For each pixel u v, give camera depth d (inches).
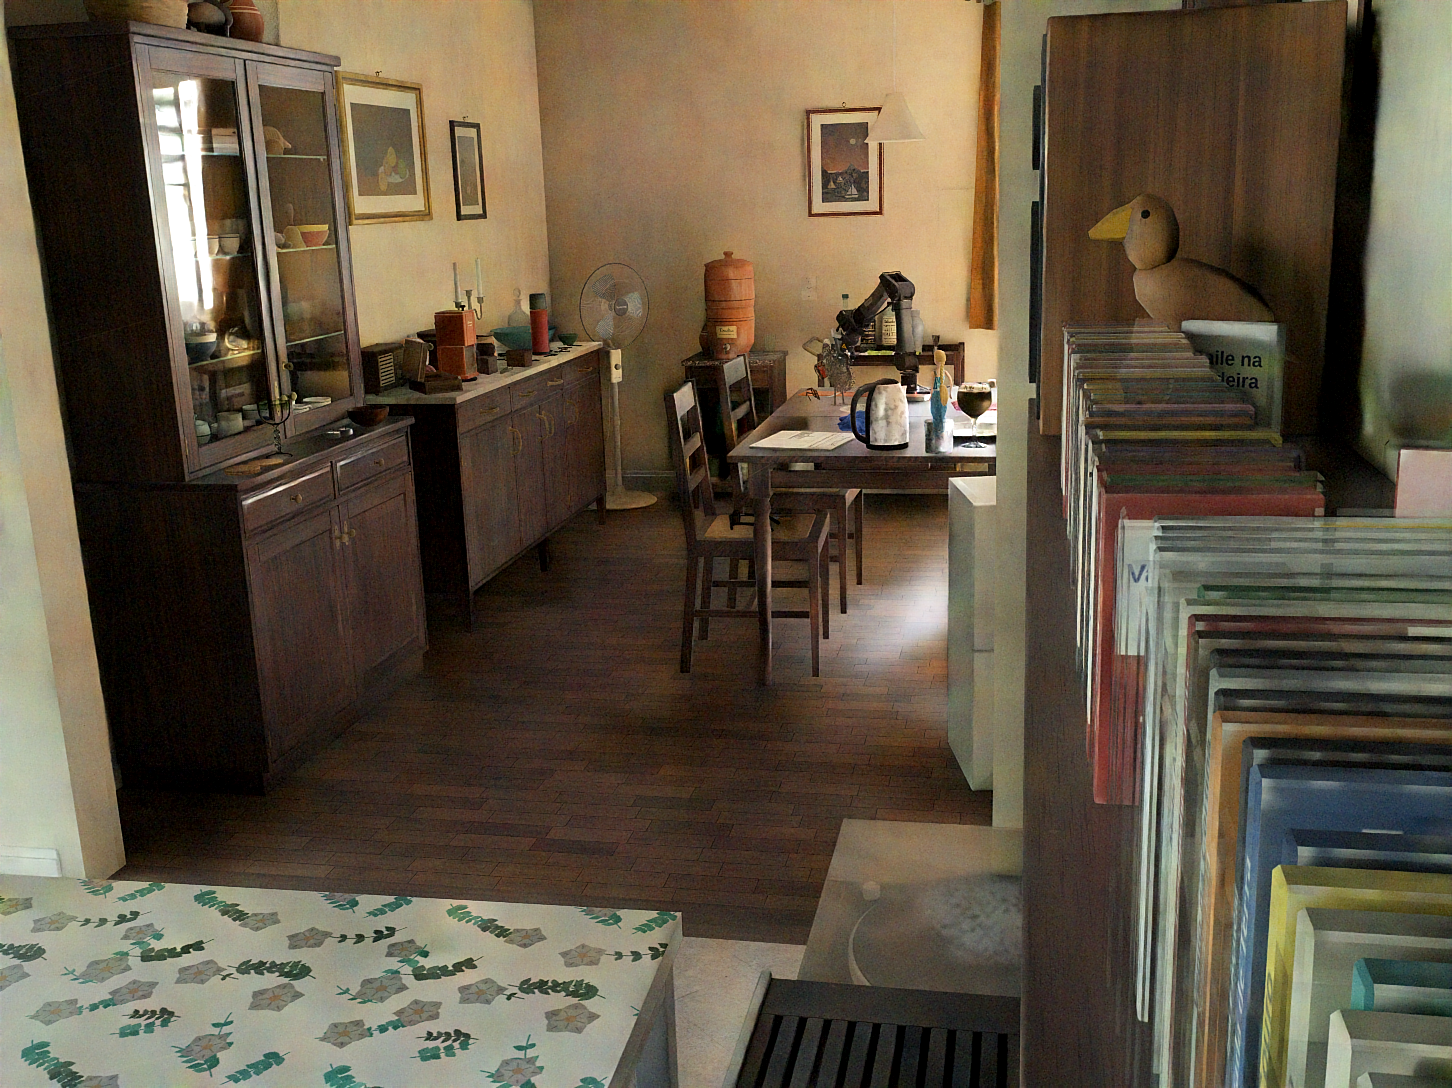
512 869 133.12
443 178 239.55
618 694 178.72
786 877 129.71
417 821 144.15
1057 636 26.30
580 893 128.08
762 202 281.20
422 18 230.33
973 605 141.86
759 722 167.66
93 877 132.21
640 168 284.39
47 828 130.58
